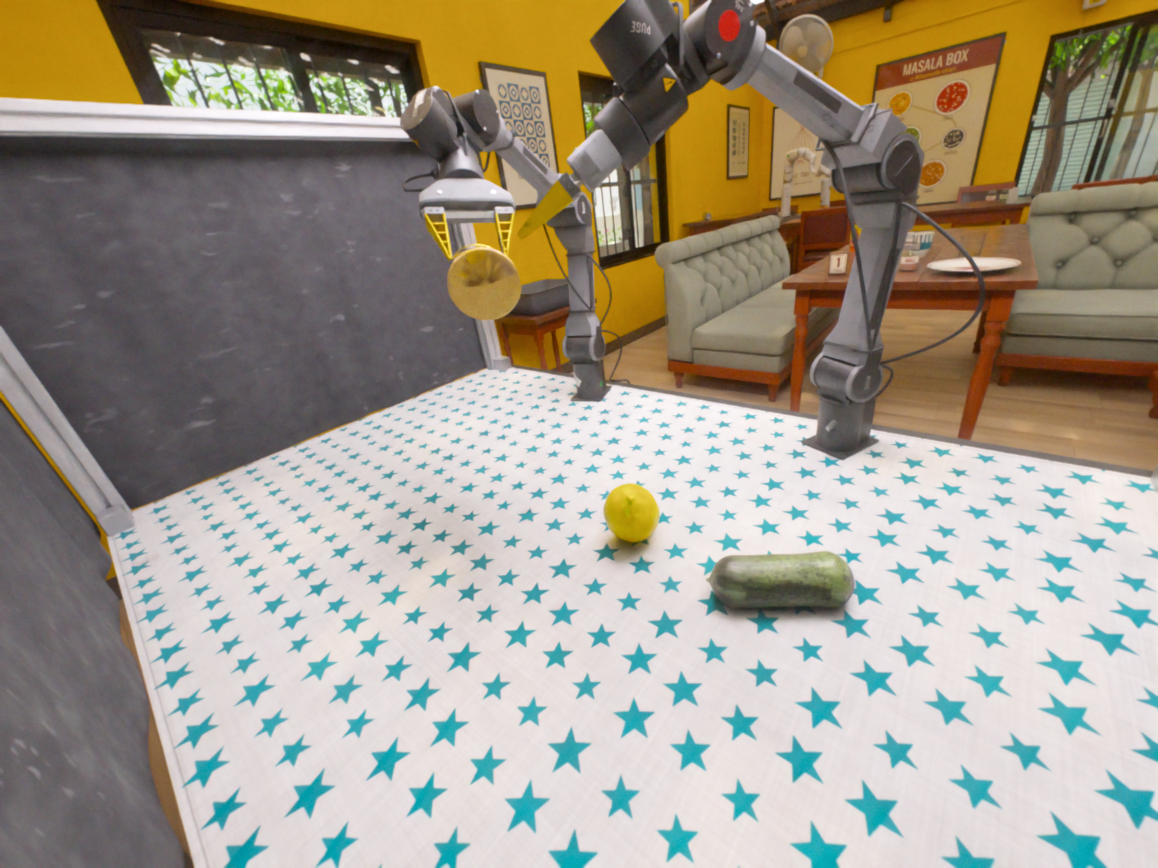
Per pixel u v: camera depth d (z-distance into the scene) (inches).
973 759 13.27
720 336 102.16
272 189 36.31
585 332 39.55
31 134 26.52
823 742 14.15
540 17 106.60
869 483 25.62
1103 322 81.61
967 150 172.49
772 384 100.33
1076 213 95.76
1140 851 11.14
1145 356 80.63
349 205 40.79
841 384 26.65
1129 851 11.16
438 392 49.46
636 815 13.06
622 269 149.31
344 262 41.11
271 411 39.20
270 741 16.39
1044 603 17.52
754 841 12.22
